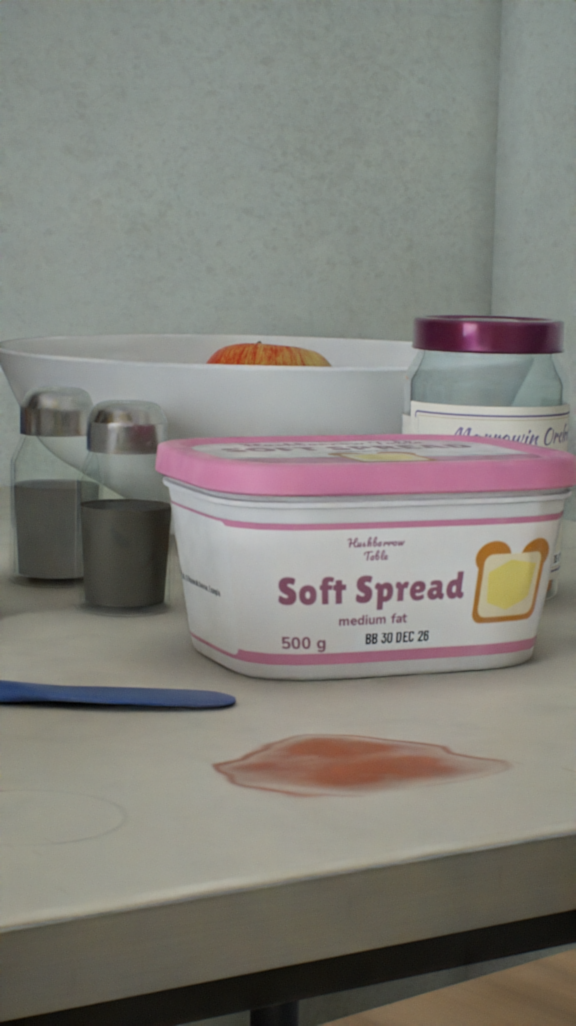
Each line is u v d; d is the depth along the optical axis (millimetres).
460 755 649
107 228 1661
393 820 578
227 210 1717
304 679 754
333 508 739
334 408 1008
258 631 749
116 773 621
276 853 545
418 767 633
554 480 771
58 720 685
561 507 787
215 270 1718
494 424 906
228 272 1725
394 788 611
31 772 619
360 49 1766
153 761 636
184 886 516
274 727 683
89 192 1649
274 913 526
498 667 783
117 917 502
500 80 1847
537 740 674
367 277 1799
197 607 785
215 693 718
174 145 1684
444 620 766
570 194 1776
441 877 553
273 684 748
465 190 1843
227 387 998
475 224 1854
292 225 1753
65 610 882
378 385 1008
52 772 620
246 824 571
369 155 1785
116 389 1018
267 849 548
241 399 1001
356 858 543
